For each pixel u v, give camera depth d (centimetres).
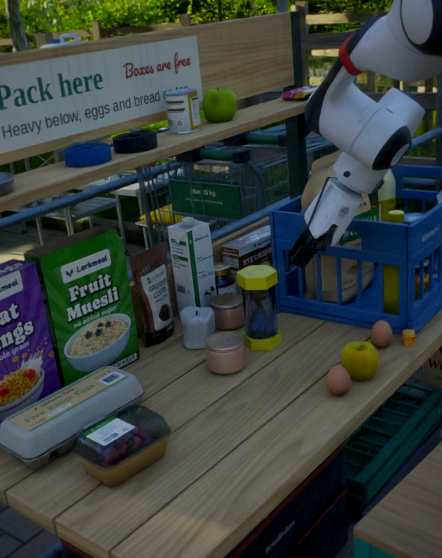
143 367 146.3
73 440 119.8
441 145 316.2
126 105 146.5
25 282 124.8
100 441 108.9
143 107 150.2
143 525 101.9
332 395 128.9
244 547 125.9
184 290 160.9
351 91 120.0
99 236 136.6
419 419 181.2
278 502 107.5
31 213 251.5
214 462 114.0
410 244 139.0
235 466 112.4
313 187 150.9
